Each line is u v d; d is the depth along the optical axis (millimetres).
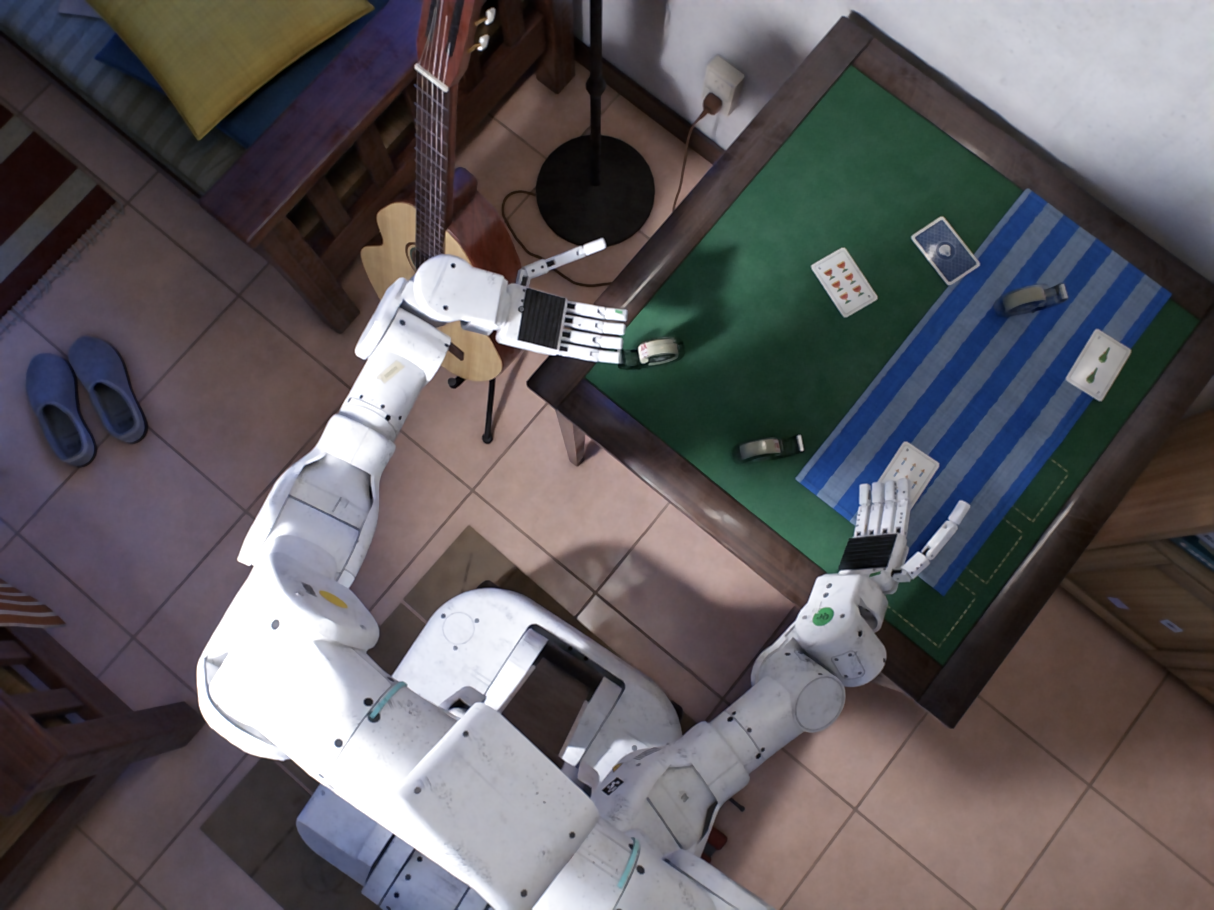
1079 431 1387
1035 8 1275
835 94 1475
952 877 1972
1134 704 2033
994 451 1379
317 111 1598
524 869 645
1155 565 1628
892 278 1425
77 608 2055
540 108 2258
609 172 2197
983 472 1374
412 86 1752
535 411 2134
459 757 671
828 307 1417
